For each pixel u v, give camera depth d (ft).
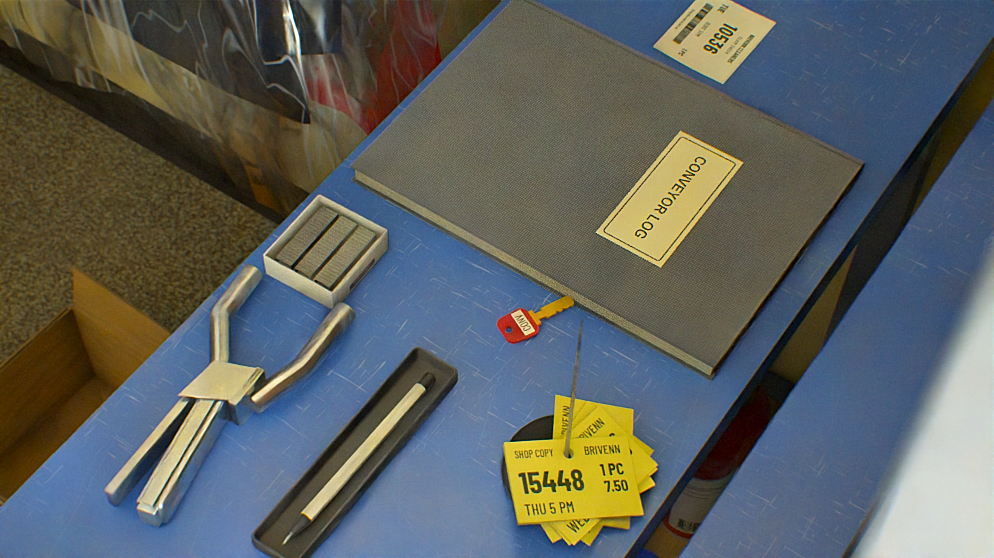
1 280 7.104
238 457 3.151
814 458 3.169
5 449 6.507
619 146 3.576
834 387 3.269
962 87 3.842
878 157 3.640
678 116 3.632
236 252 7.216
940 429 0.599
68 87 7.666
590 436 3.116
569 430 3.004
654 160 3.553
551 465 3.058
